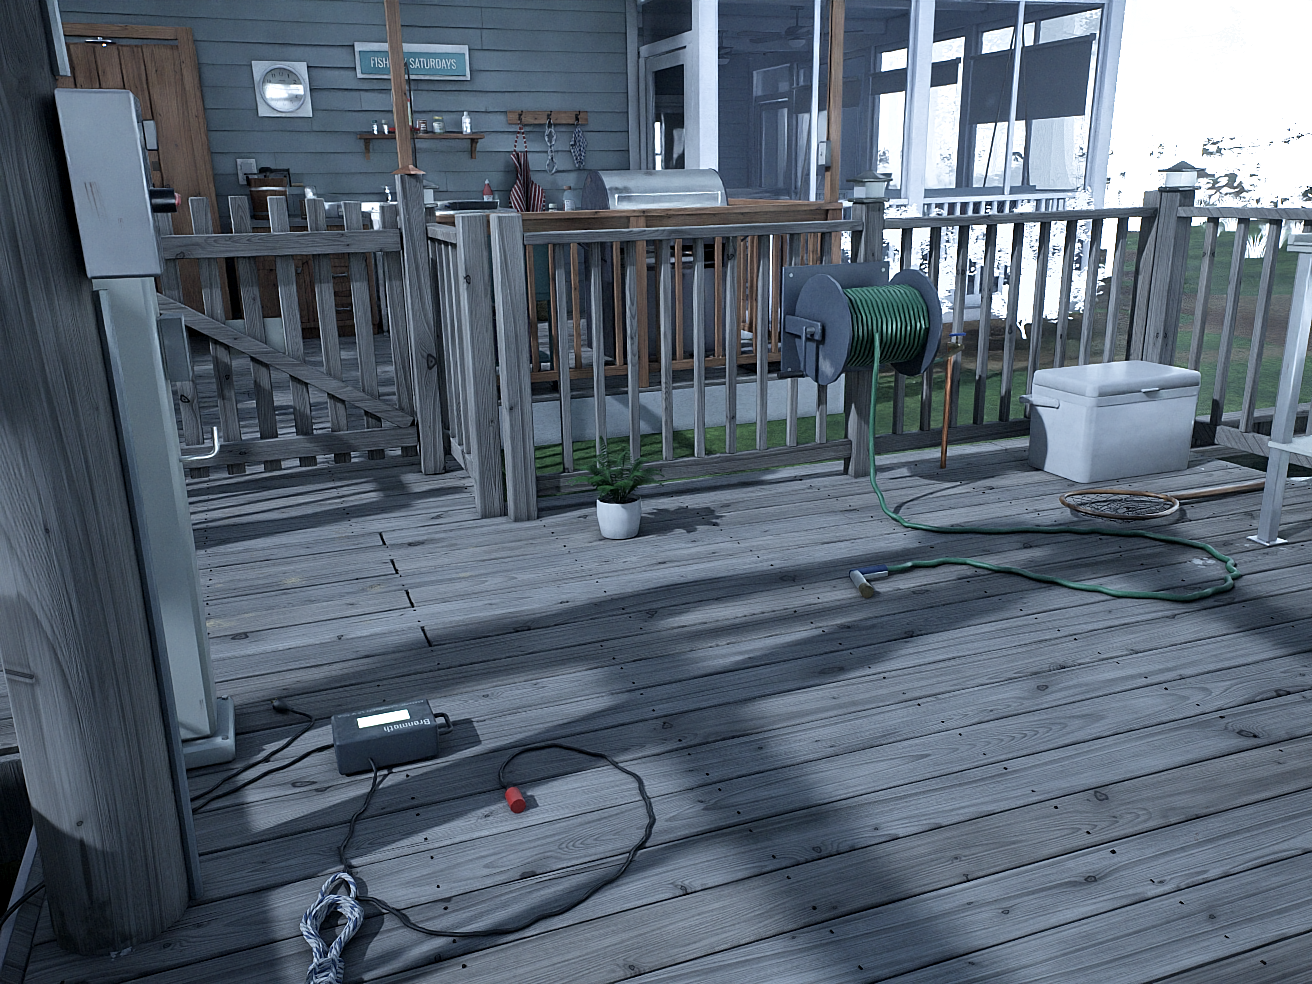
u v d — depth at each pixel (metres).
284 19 8.039
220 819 2.039
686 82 8.201
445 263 4.012
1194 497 3.784
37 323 1.448
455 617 2.939
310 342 7.939
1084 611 2.901
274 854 1.929
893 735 2.284
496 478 3.770
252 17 7.964
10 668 1.575
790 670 2.587
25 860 1.985
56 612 1.539
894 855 1.889
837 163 6.128
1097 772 2.137
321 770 2.195
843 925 1.718
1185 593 3.011
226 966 1.662
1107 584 3.084
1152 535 3.437
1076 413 4.025
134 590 1.630
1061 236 8.183
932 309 3.696
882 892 1.794
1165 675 2.534
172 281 3.894
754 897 1.787
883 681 2.525
